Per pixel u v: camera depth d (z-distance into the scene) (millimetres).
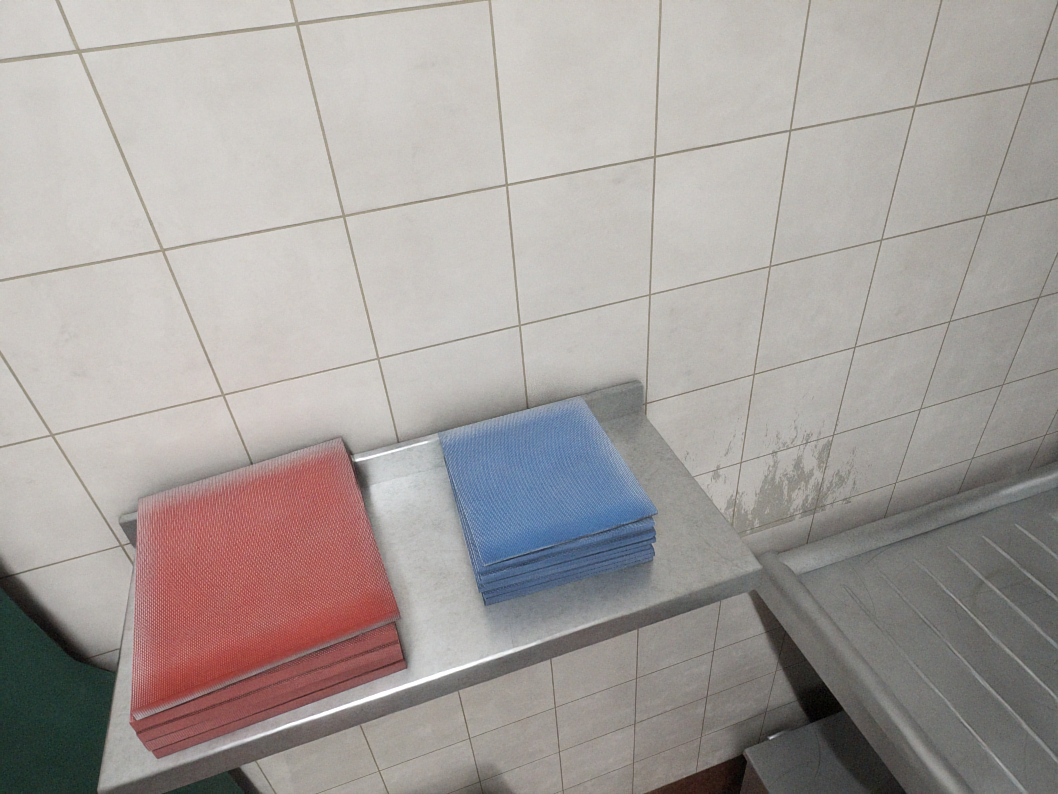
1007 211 887
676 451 943
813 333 900
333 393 726
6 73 499
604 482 680
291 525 651
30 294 583
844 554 1041
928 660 920
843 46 690
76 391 641
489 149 636
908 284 905
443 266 686
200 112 549
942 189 833
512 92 615
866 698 863
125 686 610
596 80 632
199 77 536
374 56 565
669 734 1407
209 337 652
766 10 646
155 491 725
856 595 1006
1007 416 1149
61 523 711
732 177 733
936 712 866
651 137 679
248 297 642
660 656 1228
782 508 1093
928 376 1025
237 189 588
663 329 818
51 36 495
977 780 802
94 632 802
